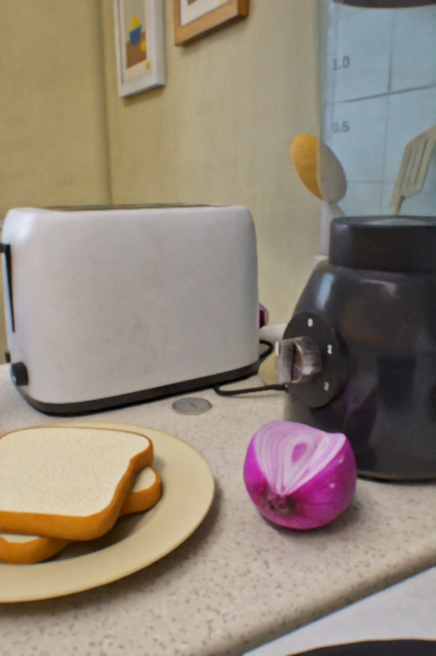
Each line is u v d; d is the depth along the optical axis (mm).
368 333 385
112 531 343
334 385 396
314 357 402
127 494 347
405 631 281
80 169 1687
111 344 520
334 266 423
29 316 506
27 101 1578
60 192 1674
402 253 390
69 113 1638
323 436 385
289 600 297
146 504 356
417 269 391
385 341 381
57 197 1673
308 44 852
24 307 511
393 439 391
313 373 405
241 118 1040
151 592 302
